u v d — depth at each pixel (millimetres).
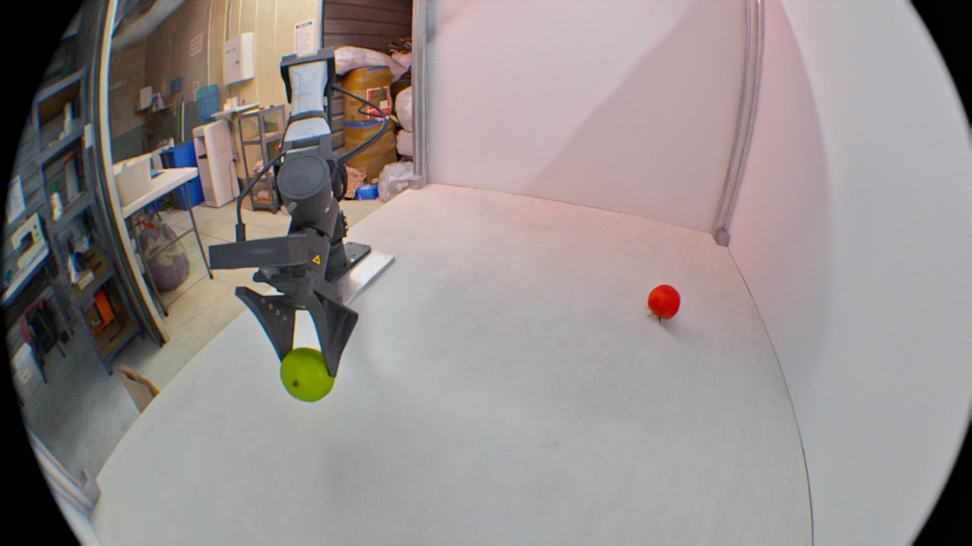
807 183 467
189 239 2273
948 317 94
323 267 375
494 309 621
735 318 614
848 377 285
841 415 274
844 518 167
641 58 779
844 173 340
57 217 542
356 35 2618
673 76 775
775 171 607
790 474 310
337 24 2310
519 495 341
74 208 652
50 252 869
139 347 1203
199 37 2200
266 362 471
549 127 965
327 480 331
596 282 706
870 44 173
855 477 189
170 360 1200
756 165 715
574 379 492
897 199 205
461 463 374
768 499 289
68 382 723
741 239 790
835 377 317
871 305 263
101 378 914
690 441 391
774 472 321
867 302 273
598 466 372
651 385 479
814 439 319
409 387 467
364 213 2666
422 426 415
